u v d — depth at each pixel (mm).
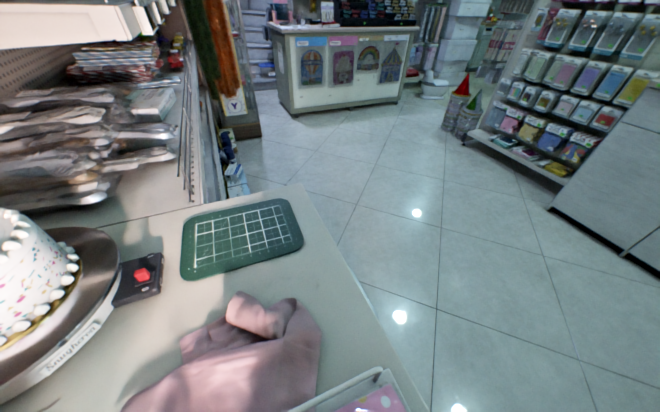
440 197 1874
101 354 260
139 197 454
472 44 3835
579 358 1056
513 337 1113
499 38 2116
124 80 832
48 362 235
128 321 286
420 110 3290
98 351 262
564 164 1934
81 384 240
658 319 1199
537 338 1113
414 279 1325
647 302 1265
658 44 1396
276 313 274
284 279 334
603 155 1432
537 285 1321
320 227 410
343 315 300
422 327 1134
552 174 1861
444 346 1075
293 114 3042
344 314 300
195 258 351
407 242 1522
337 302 312
